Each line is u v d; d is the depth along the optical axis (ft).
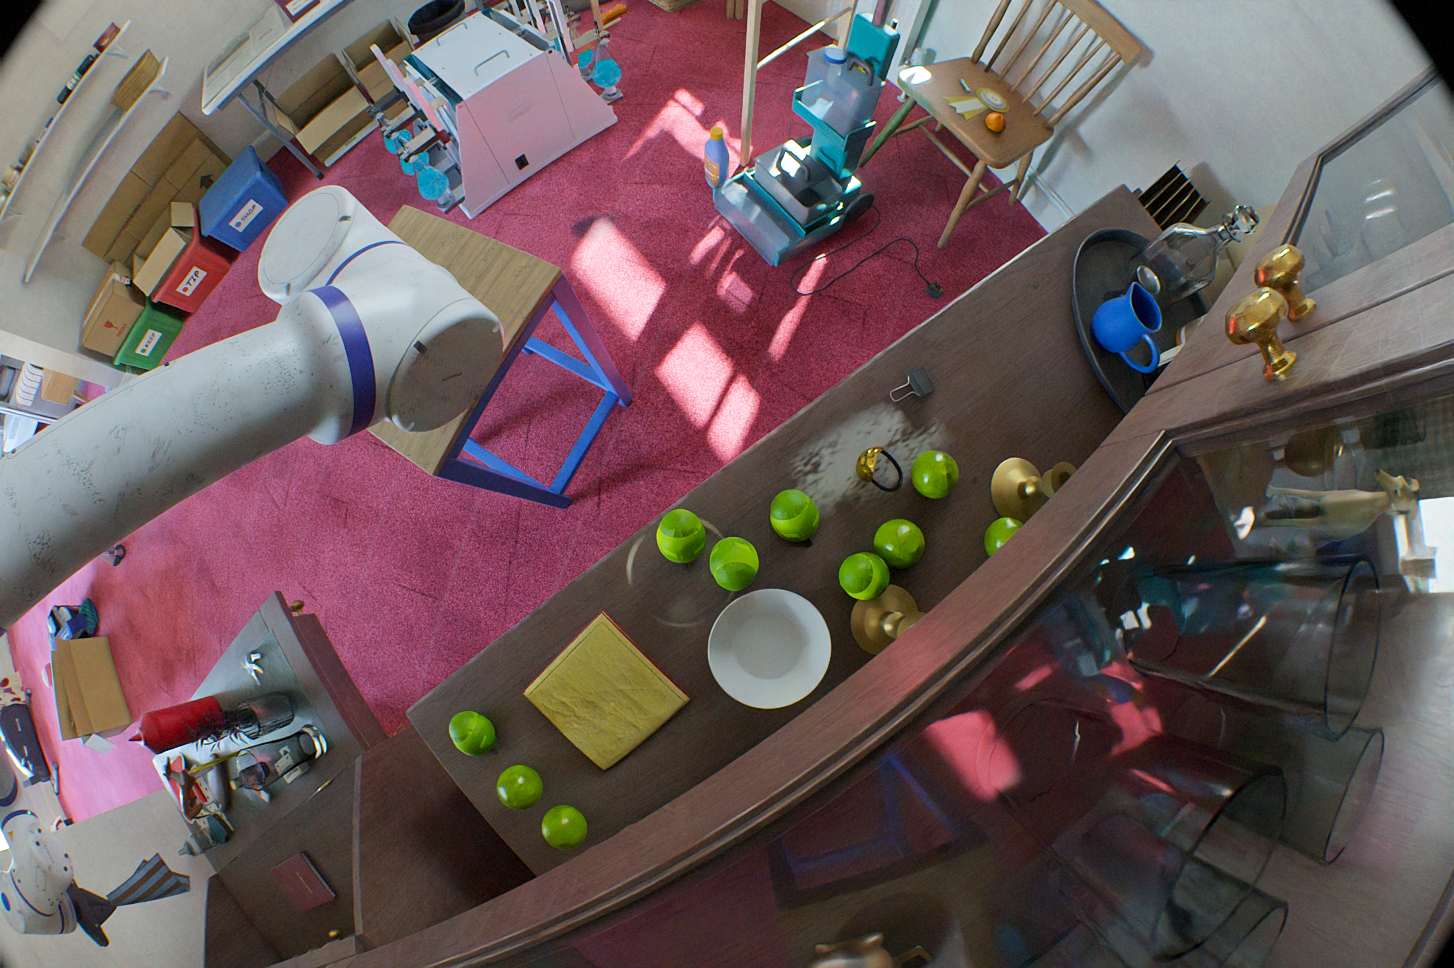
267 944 2.012
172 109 2.749
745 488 1.865
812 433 1.877
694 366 4.771
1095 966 0.599
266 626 2.215
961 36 3.675
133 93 1.746
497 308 2.315
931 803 0.681
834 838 0.678
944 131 4.985
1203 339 0.709
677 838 0.600
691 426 4.735
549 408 4.748
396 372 1.382
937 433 1.878
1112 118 3.035
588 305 4.813
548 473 4.709
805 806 0.566
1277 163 1.741
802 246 4.682
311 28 2.793
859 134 3.536
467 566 4.654
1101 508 0.589
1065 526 0.633
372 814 1.855
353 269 1.393
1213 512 0.709
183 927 1.754
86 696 3.597
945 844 0.676
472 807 2.557
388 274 1.404
